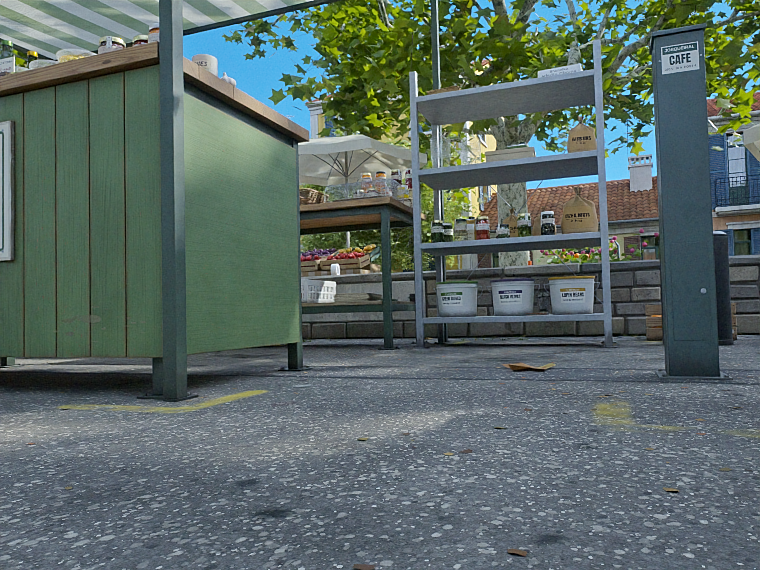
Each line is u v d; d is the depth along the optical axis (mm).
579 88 3114
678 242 1608
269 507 608
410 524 549
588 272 4067
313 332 4774
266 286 1887
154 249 1454
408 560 470
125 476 742
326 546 502
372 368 2102
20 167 1620
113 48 1586
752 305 3719
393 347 3330
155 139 1462
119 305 1487
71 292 1544
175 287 1401
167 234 1412
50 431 1058
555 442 869
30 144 1610
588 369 1881
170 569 464
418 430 983
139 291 1467
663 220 1623
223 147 1700
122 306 1484
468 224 3487
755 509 566
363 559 474
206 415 1187
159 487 690
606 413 1096
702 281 1584
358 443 896
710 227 1583
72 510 614
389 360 2434
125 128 1496
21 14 4103
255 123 1902
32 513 608
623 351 2598
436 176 3279
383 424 1044
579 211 3124
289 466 771
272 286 1921
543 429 965
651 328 3337
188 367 2342
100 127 1525
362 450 850
